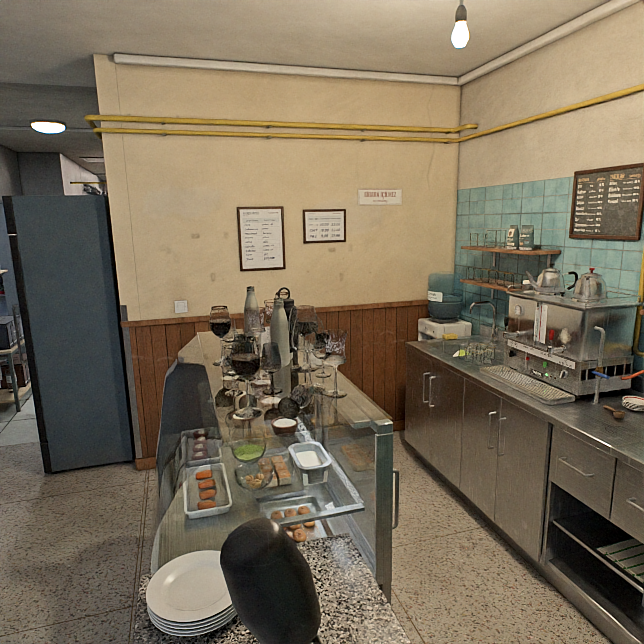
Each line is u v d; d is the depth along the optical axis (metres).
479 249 3.312
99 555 2.683
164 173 3.265
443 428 3.140
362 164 3.645
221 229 3.441
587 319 2.276
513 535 2.532
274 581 0.192
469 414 2.837
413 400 3.522
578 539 2.173
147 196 3.262
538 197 3.054
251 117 3.355
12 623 2.236
